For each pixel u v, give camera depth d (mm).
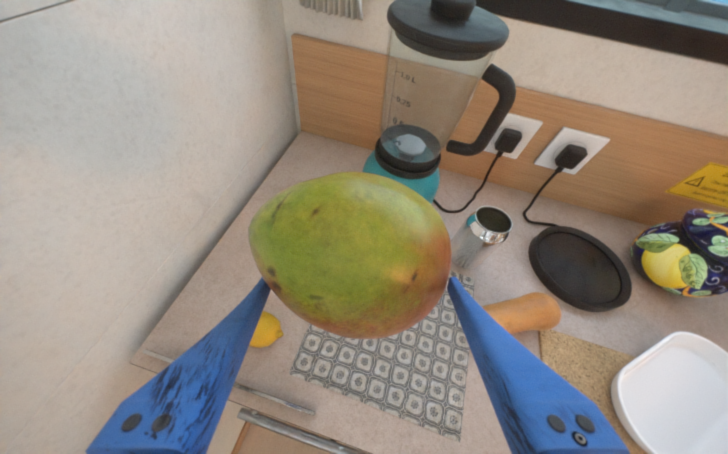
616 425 352
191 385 83
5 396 241
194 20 313
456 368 376
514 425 80
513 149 499
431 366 374
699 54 365
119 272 315
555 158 506
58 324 267
